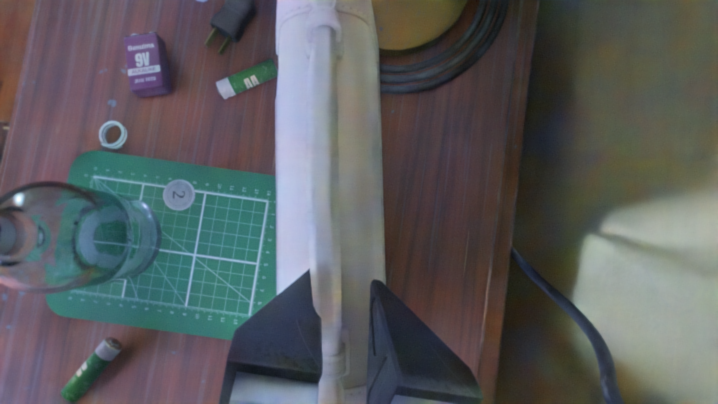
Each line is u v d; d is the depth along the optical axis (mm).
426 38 345
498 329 362
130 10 359
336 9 187
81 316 337
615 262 319
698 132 257
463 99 355
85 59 356
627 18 349
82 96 353
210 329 336
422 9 338
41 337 337
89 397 334
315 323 138
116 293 338
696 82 264
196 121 352
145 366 336
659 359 262
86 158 347
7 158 349
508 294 518
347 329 171
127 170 346
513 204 371
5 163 371
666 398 253
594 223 354
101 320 336
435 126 353
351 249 178
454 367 135
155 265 340
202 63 356
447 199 348
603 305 326
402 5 335
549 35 506
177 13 360
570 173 407
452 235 346
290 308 142
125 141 347
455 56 353
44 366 335
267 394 113
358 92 188
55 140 350
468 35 353
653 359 267
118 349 327
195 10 360
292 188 183
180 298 338
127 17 359
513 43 359
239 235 342
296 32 189
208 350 337
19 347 337
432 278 343
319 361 121
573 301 369
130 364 336
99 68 355
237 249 342
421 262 344
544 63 509
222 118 352
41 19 358
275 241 342
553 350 392
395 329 147
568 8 464
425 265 344
